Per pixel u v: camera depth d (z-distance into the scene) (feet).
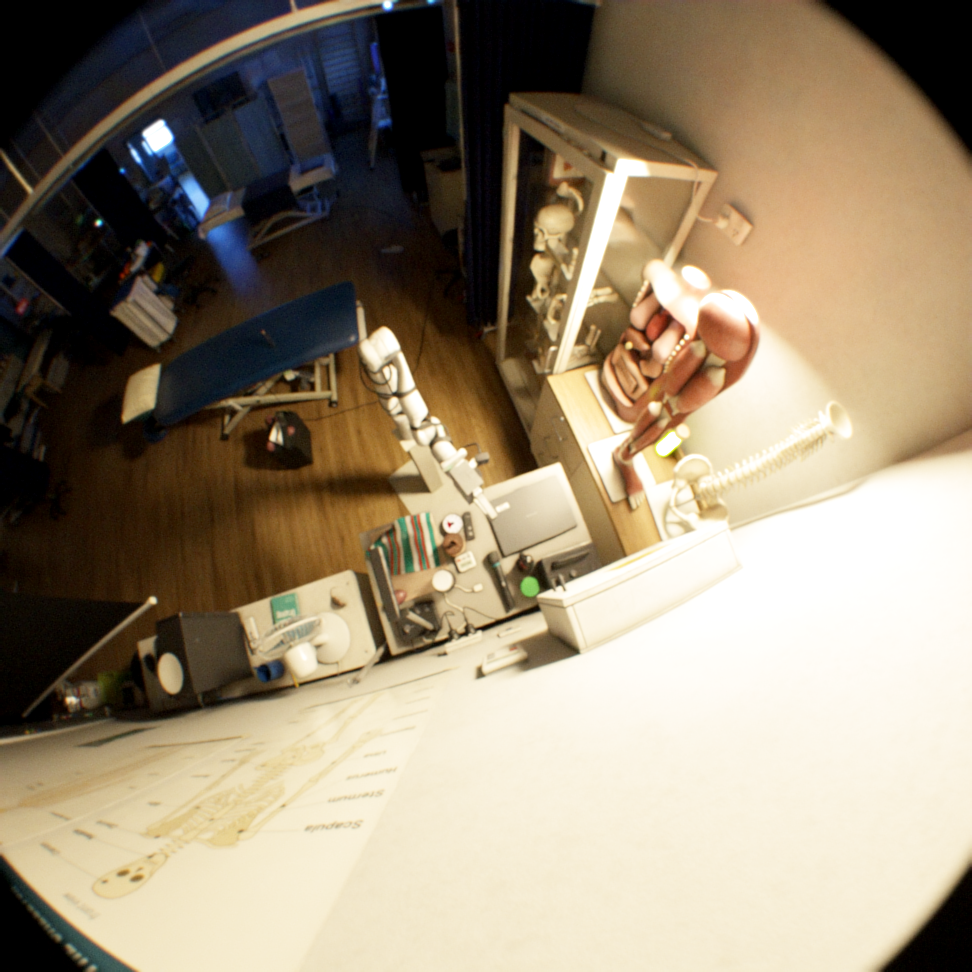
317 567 7.072
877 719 0.264
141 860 0.344
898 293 1.037
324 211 10.886
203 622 3.277
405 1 3.874
